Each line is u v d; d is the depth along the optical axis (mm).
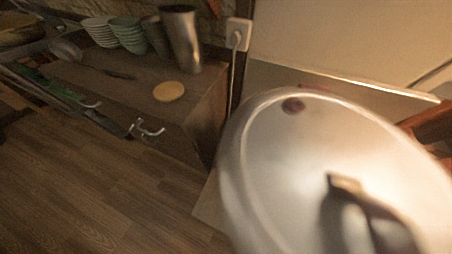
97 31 491
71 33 618
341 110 271
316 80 421
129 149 1169
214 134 721
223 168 196
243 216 157
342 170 191
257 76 498
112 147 1175
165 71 481
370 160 202
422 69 340
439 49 303
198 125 458
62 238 800
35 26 570
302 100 286
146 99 388
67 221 850
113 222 856
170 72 478
